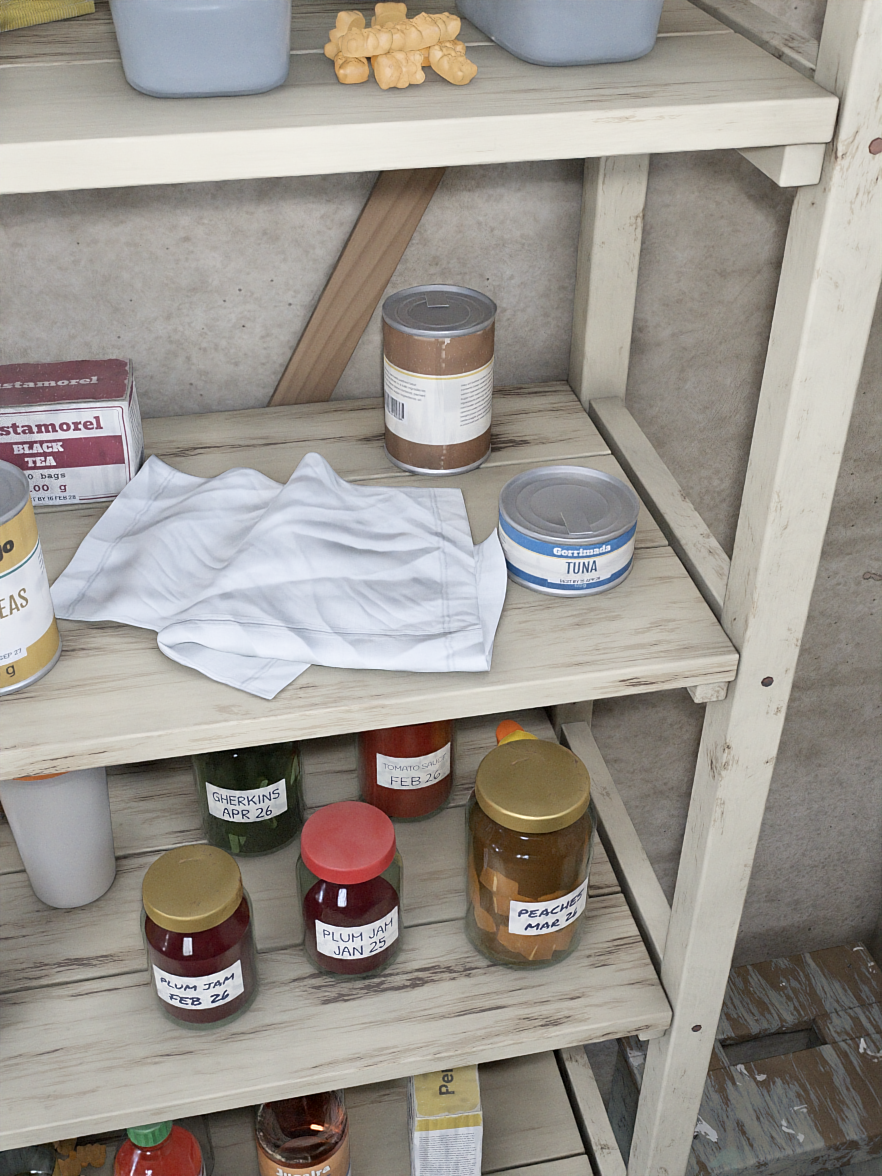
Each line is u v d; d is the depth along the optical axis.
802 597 0.737
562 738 1.197
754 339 1.057
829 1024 1.400
